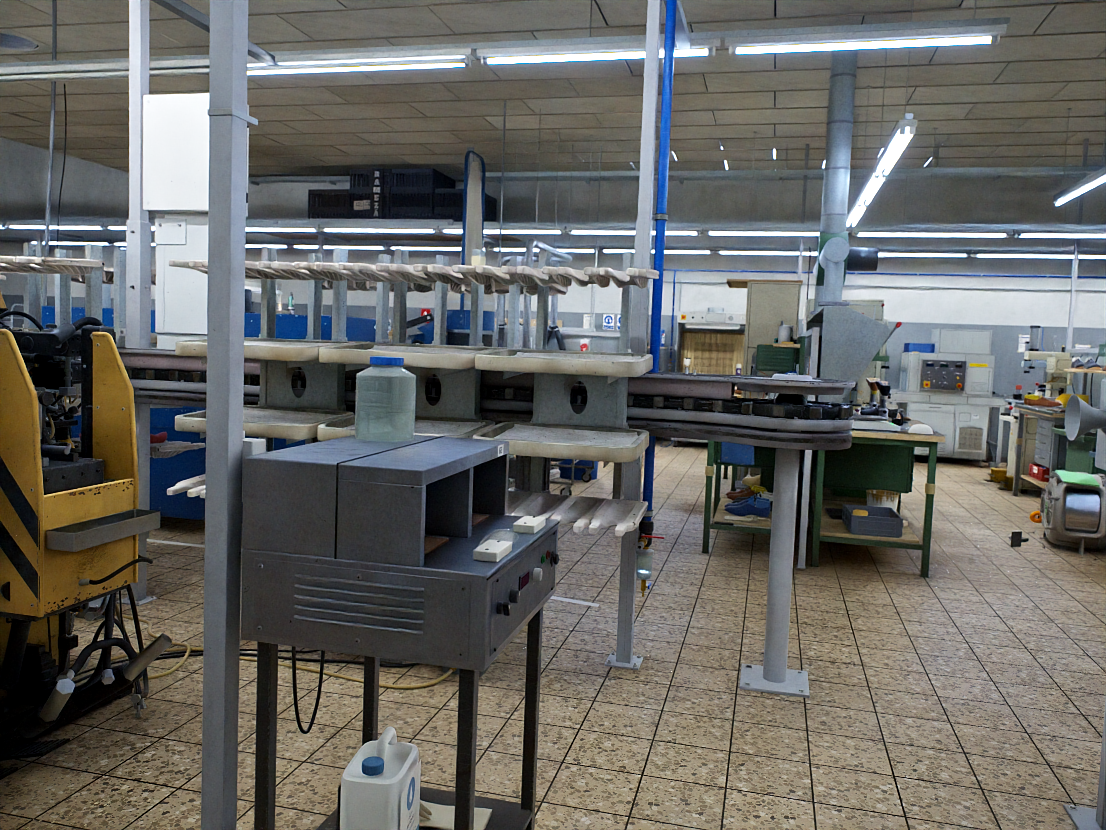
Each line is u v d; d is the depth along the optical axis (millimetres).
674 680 3480
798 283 7674
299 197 13524
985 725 3175
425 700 3194
